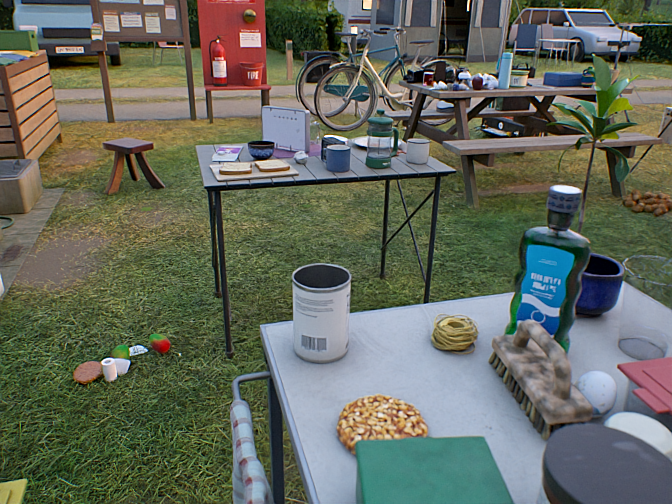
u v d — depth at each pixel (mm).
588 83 4010
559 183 4353
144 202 3758
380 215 3595
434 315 821
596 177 4512
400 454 476
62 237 3145
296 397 641
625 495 382
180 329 2259
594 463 409
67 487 1501
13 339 2143
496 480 452
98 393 1882
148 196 3881
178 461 1588
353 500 507
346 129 6114
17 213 3487
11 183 3402
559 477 396
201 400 1844
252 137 5703
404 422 577
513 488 522
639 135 3958
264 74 6578
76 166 4555
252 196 3896
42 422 1728
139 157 3917
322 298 663
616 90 1965
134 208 3641
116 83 9553
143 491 1498
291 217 3489
